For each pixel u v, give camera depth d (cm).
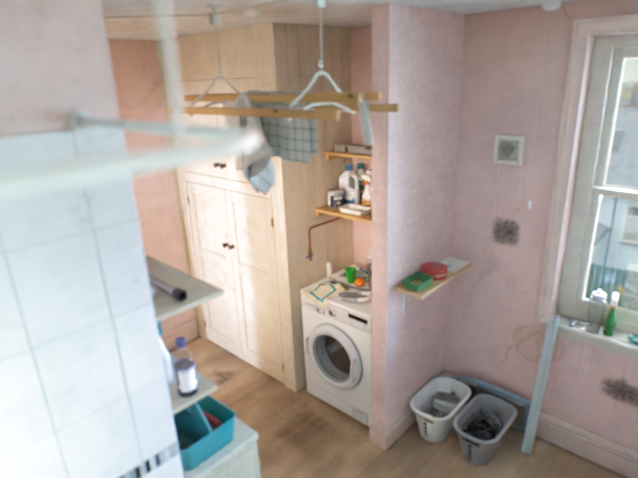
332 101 161.6
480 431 287.1
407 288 261.1
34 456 119.3
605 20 215.9
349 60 321.5
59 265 114.7
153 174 369.9
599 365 262.3
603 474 269.1
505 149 263.8
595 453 275.2
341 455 291.4
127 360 133.7
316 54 297.7
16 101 101.9
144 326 135.7
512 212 273.5
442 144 271.9
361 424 316.9
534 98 248.4
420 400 308.3
